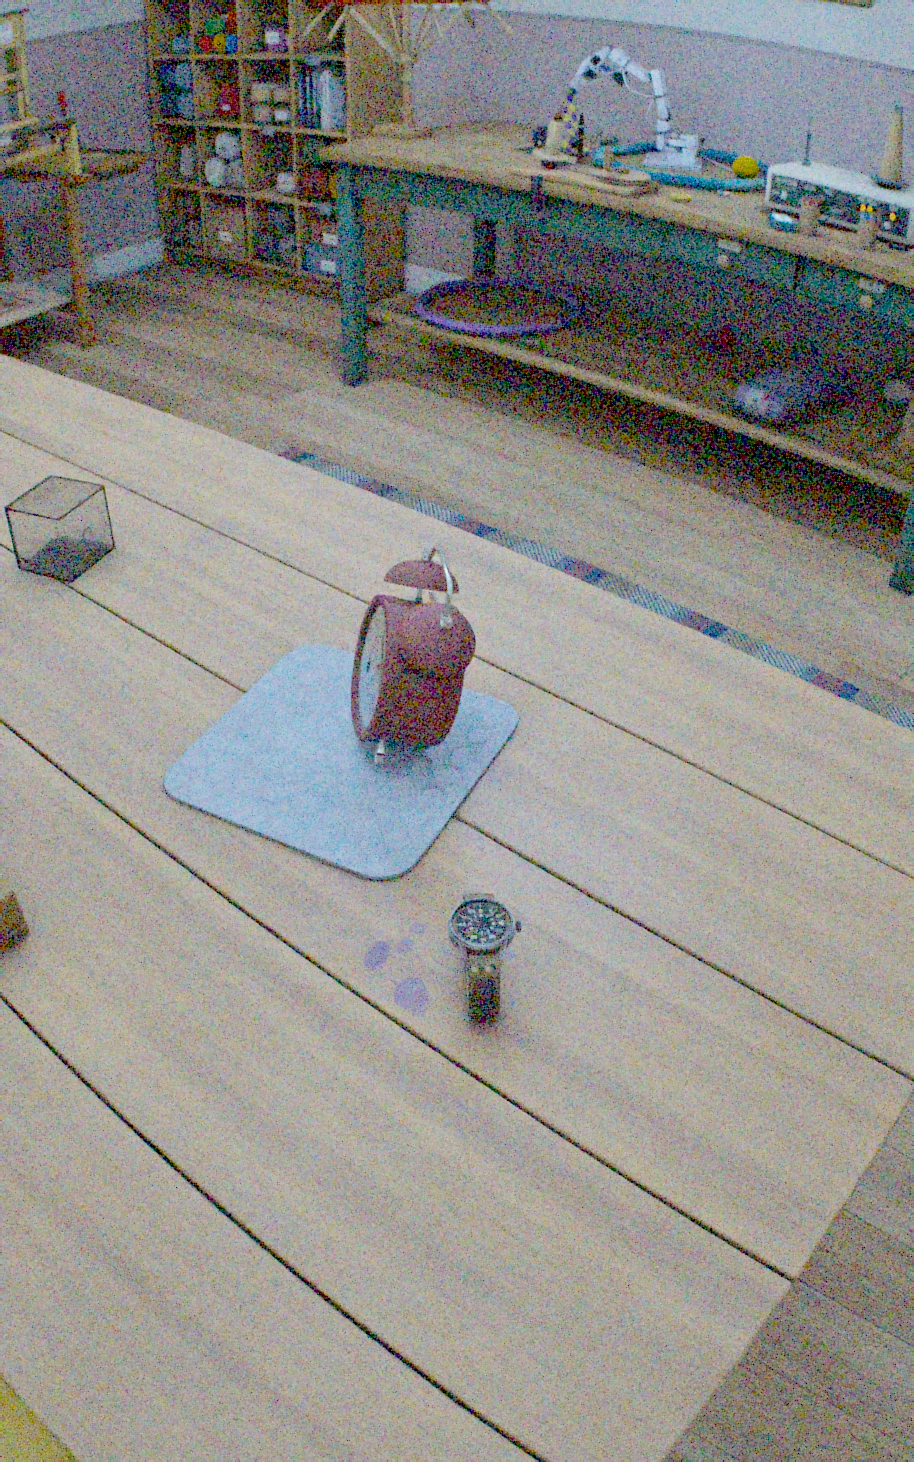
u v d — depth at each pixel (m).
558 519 2.695
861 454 2.491
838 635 2.344
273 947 0.754
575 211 2.524
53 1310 0.544
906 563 2.438
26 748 0.907
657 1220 0.601
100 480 1.280
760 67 2.729
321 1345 0.541
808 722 0.944
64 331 3.844
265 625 1.044
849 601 2.450
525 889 0.797
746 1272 0.573
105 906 0.777
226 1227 0.594
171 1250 0.580
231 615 1.057
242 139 3.795
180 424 1.398
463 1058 0.688
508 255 3.690
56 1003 0.710
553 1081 0.675
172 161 4.204
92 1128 0.639
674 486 2.846
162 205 4.286
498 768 0.895
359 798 0.861
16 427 1.414
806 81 2.668
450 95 3.447
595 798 0.870
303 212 3.850
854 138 2.683
